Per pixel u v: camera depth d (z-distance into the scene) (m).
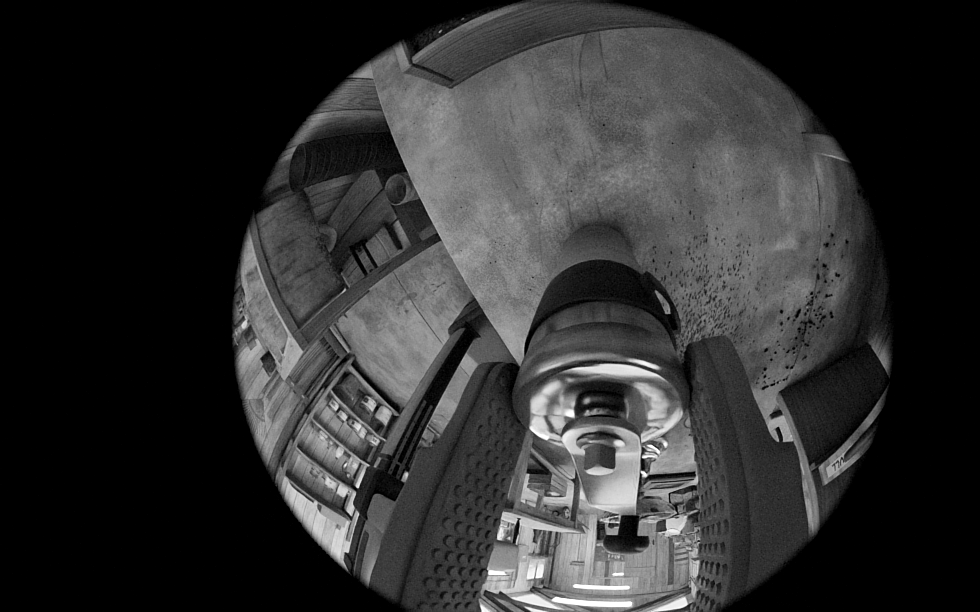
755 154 0.090
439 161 0.120
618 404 0.054
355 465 1.401
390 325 1.432
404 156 0.115
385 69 0.056
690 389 0.054
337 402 1.468
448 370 0.795
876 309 0.109
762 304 0.155
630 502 0.059
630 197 0.128
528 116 0.102
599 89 0.087
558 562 3.898
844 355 0.170
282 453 0.705
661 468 0.370
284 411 0.939
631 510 0.082
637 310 0.062
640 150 0.109
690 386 0.055
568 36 0.059
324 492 0.984
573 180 0.126
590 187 0.127
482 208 0.140
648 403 0.053
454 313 1.296
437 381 0.733
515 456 0.063
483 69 0.076
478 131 0.108
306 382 1.321
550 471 2.118
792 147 0.073
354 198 0.656
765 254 0.131
